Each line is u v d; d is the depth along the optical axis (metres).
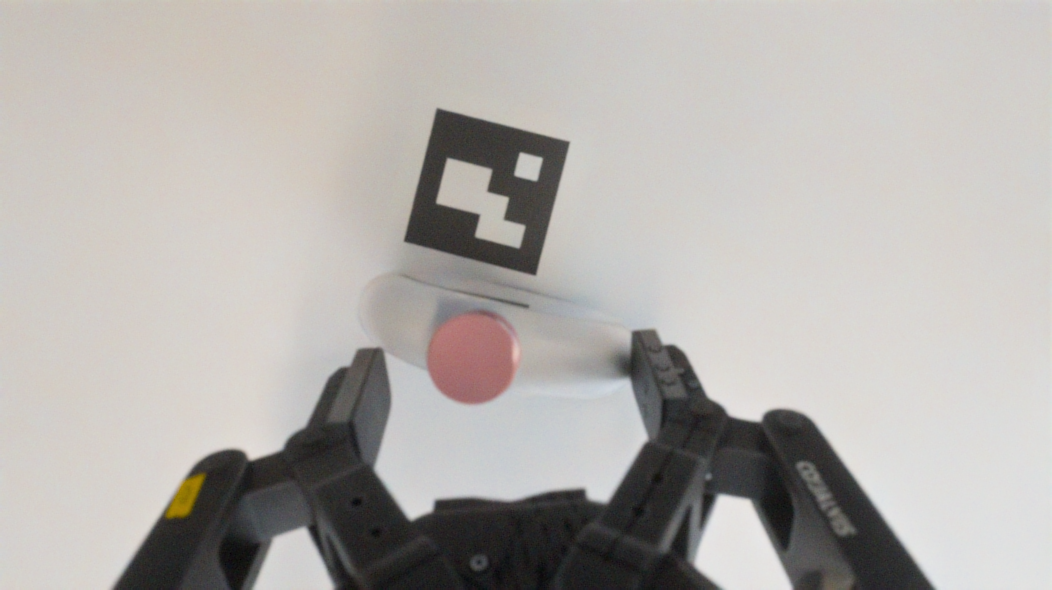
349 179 0.263
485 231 0.261
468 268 0.262
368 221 0.263
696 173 0.258
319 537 0.135
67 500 0.271
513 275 0.261
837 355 0.259
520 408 0.263
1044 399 0.256
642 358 0.166
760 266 0.258
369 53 0.261
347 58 0.261
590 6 0.257
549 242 0.261
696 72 0.257
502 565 0.105
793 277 0.258
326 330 0.265
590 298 0.261
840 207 0.257
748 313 0.259
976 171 0.254
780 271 0.258
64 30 0.264
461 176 0.261
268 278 0.265
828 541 0.107
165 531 0.113
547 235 0.261
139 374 0.268
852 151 0.256
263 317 0.266
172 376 0.268
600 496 0.263
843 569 0.100
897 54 0.254
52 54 0.265
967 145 0.254
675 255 0.259
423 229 0.262
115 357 0.268
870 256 0.257
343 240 0.263
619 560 0.095
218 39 0.262
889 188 0.256
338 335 0.265
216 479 0.126
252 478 0.132
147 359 0.268
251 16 0.262
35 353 0.269
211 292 0.266
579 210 0.260
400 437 0.265
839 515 0.110
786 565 0.126
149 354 0.268
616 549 0.097
